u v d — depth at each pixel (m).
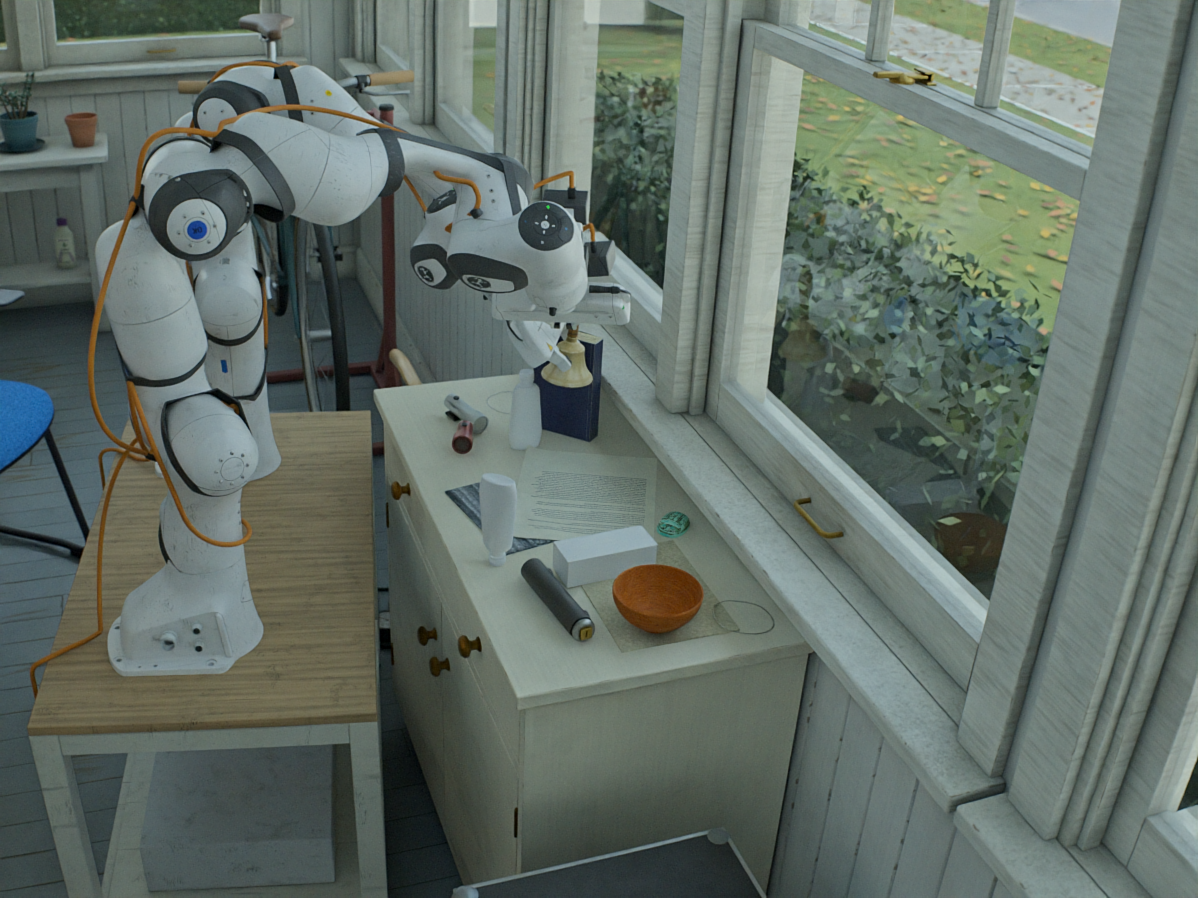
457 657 1.931
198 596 1.732
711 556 1.855
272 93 1.893
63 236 4.128
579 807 1.697
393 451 2.239
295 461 2.293
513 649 1.636
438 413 2.207
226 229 1.450
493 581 1.769
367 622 1.882
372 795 1.771
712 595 1.762
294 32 4.286
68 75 4.033
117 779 2.390
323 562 2.014
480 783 1.889
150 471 2.232
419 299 3.832
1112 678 1.148
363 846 1.815
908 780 1.512
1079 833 1.232
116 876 1.987
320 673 1.770
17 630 2.774
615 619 1.701
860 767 1.620
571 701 1.602
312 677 1.761
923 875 1.499
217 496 1.617
